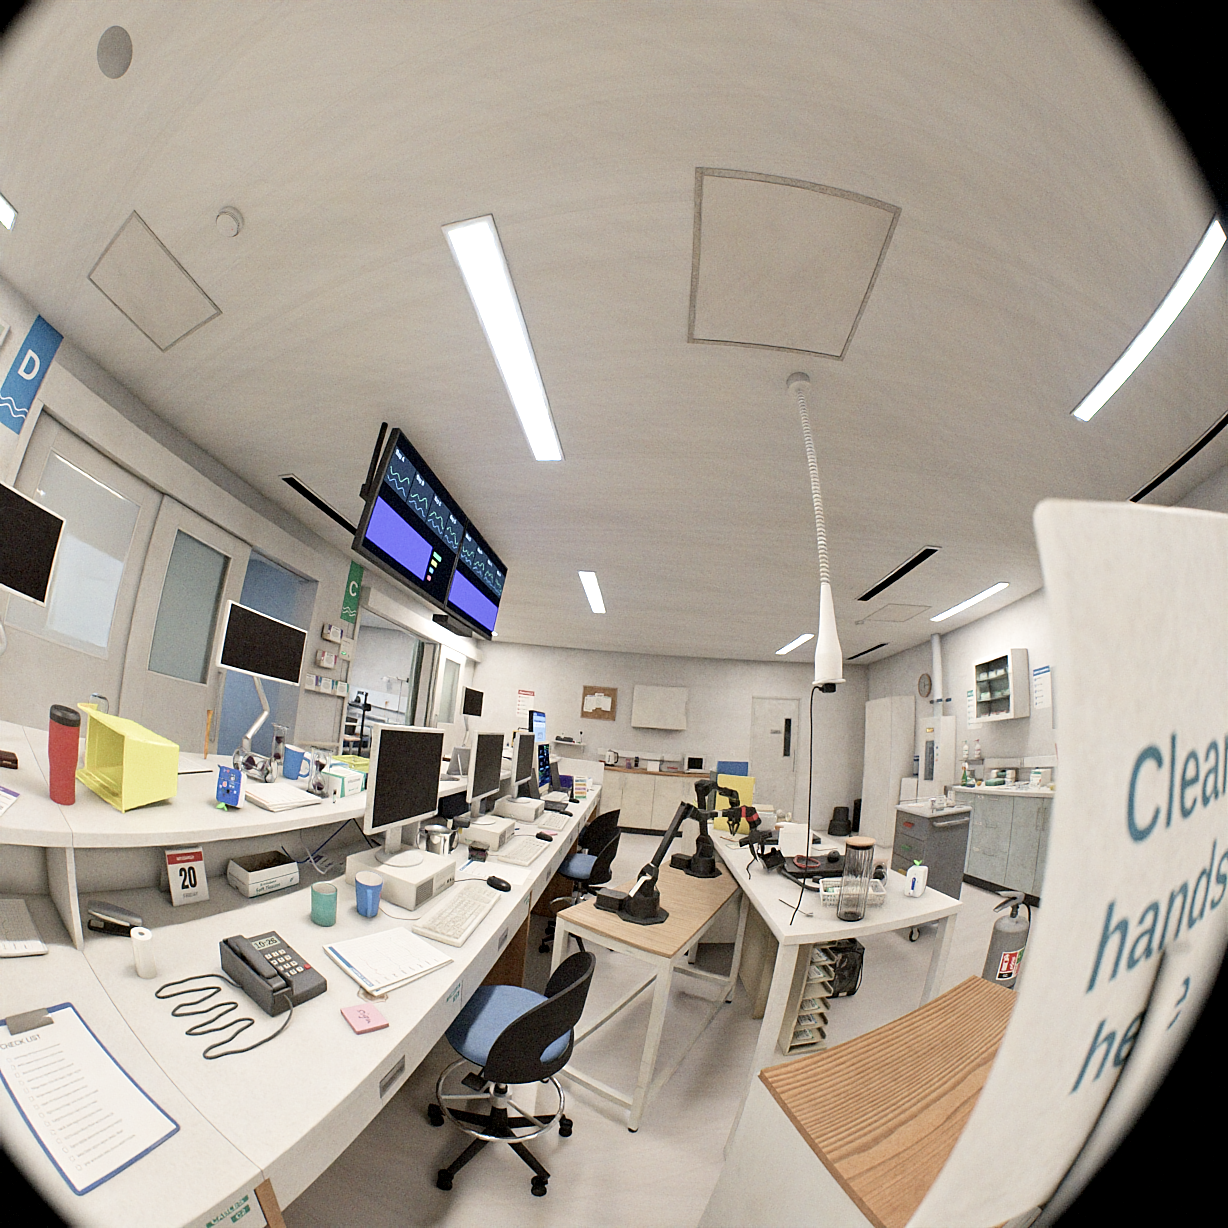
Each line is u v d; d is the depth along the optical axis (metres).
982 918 1.689
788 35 0.400
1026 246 0.496
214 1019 0.378
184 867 0.699
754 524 2.540
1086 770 0.073
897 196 0.640
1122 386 0.533
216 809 0.812
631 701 7.009
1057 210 0.323
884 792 4.561
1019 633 2.664
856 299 0.996
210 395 1.722
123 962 0.345
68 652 1.257
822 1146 0.269
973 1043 0.305
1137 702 0.059
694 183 0.833
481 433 2.053
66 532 1.238
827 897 1.057
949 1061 0.304
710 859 1.883
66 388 1.041
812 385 1.405
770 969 1.603
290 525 3.250
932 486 1.723
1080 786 0.074
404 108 0.674
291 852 1.220
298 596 3.504
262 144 0.662
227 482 2.517
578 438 2.014
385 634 8.185
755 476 2.065
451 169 0.856
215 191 0.743
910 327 0.997
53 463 1.094
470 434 2.068
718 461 2.009
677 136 0.721
